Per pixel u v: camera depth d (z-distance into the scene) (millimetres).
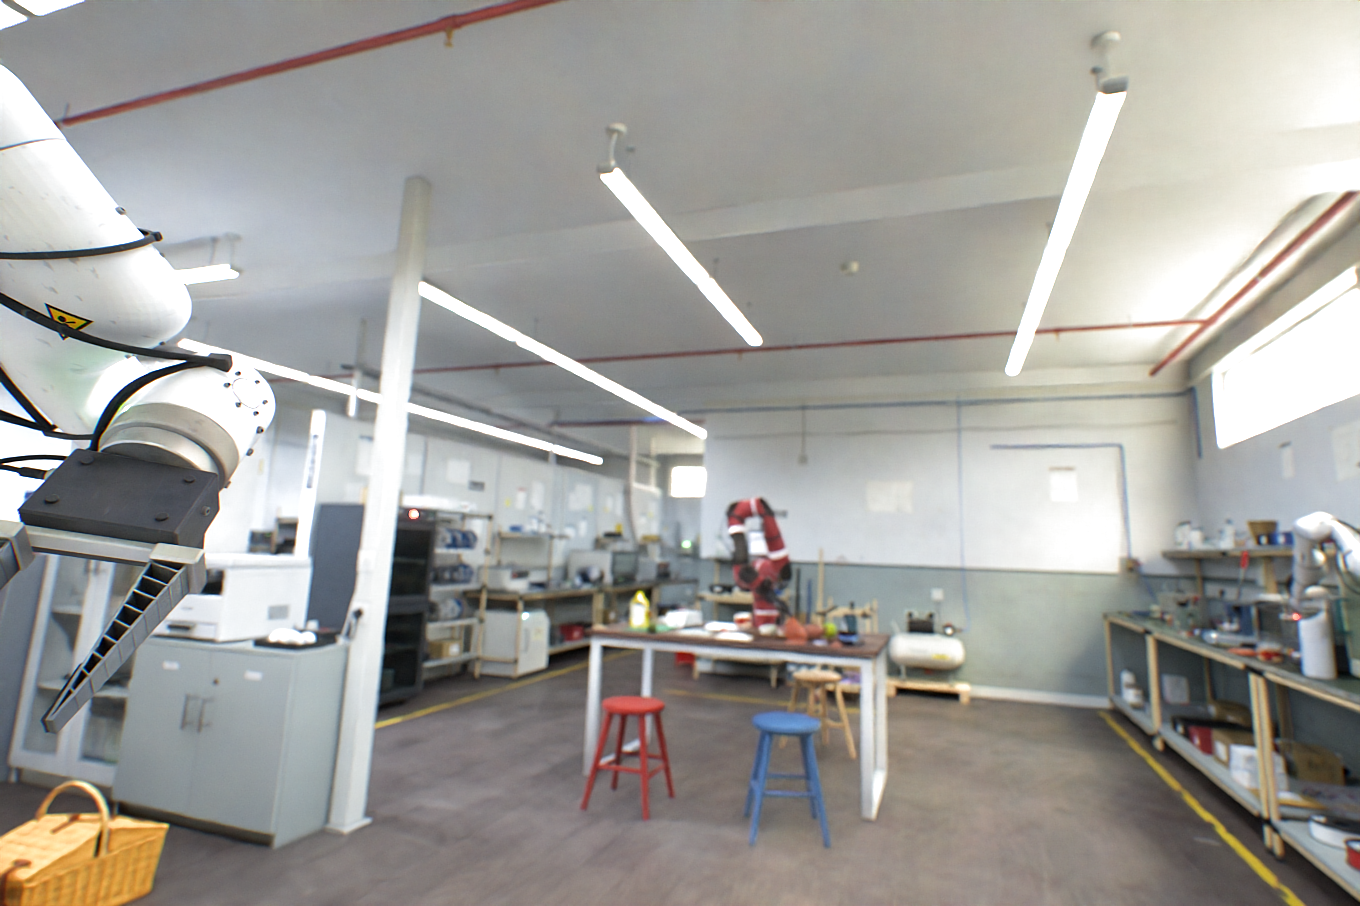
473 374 7134
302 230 3924
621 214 3612
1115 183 2918
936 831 2994
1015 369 5420
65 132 3033
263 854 2564
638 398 7005
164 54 2519
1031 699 5866
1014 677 5946
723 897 2361
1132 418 6000
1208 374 5445
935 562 6309
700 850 2724
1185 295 4438
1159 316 4826
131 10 2311
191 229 3958
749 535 4110
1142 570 5781
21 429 5716
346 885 2355
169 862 2477
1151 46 2322
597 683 3606
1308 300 3912
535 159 3124
